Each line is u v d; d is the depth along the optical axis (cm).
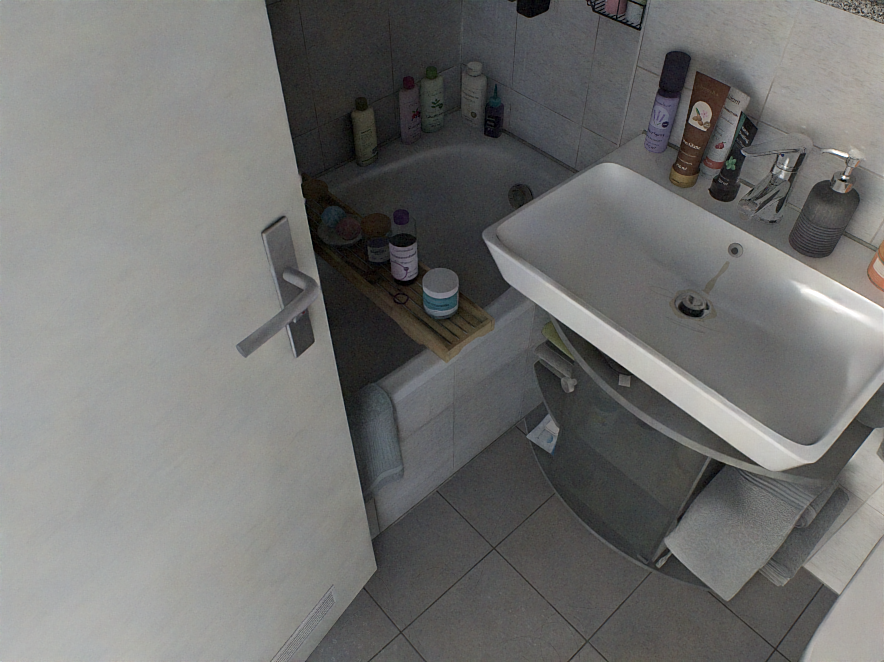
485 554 168.9
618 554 168.8
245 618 117.1
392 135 195.7
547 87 177.7
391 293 153.1
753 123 117.1
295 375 97.0
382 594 162.4
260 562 112.8
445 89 199.9
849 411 90.6
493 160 194.0
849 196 103.3
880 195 107.1
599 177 128.9
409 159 190.1
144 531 83.6
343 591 152.1
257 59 66.5
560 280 119.4
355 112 175.6
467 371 154.2
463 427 170.3
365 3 164.1
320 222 169.6
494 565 167.1
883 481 135.1
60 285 59.1
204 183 67.7
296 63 160.5
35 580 71.7
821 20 100.4
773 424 97.4
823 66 103.6
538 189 187.3
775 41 107.1
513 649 154.0
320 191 163.8
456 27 188.9
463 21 188.4
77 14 50.3
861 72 100.0
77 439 68.2
